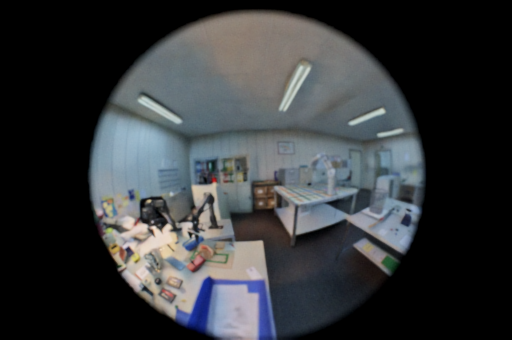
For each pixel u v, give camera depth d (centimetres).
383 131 160.9
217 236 86.9
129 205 83.7
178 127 208.4
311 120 232.5
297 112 198.4
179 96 102.5
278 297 54.6
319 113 188.0
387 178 137.3
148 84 47.5
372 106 90.5
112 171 52.5
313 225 156.6
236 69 80.6
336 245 112.0
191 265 39.6
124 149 75.2
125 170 81.3
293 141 326.4
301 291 56.5
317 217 182.0
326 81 85.8
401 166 130.2
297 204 129.5
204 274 37.5
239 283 27.2
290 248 134.6
